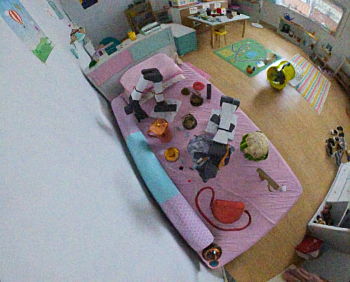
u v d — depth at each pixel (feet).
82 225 0.792
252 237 2.142
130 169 2.793
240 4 8.458
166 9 8.552
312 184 3.420
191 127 3.364
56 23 2.162
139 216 1.786
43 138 0.884
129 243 1.138
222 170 2.876
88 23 6.864
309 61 5.658
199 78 3.976
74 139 1.444
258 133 2.471
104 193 1.418
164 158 3.239
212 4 6.026
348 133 3.293
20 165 0.505
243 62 6.316
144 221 1.801
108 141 2.572
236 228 2.317
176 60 4.143
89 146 1.739
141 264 0.993
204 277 1.699
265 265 2.749
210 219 2.525
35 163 0.670
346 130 3.403
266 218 2.216
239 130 3.118
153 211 2.368
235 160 2.893
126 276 0.709
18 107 0.623
